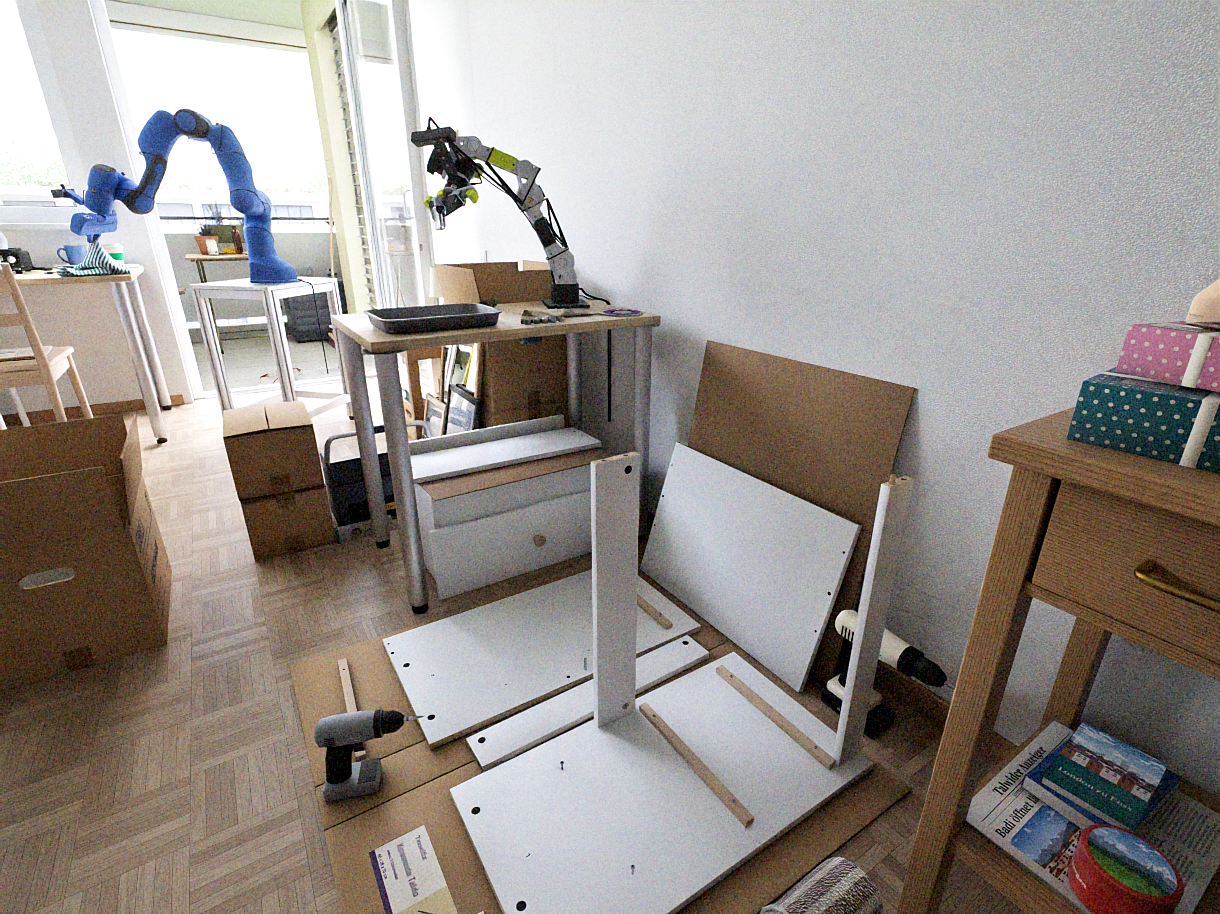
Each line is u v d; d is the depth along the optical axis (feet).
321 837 3.318
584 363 7.223
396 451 4.639
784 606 4.493
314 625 5.061
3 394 9.808
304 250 17.688
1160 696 3.012
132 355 8.683
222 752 3.847
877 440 3.991
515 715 4.051
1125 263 2.794
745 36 4.330
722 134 4.694
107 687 4.380
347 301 16.767
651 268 5.774
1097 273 2.889
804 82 4.005
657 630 4.901
